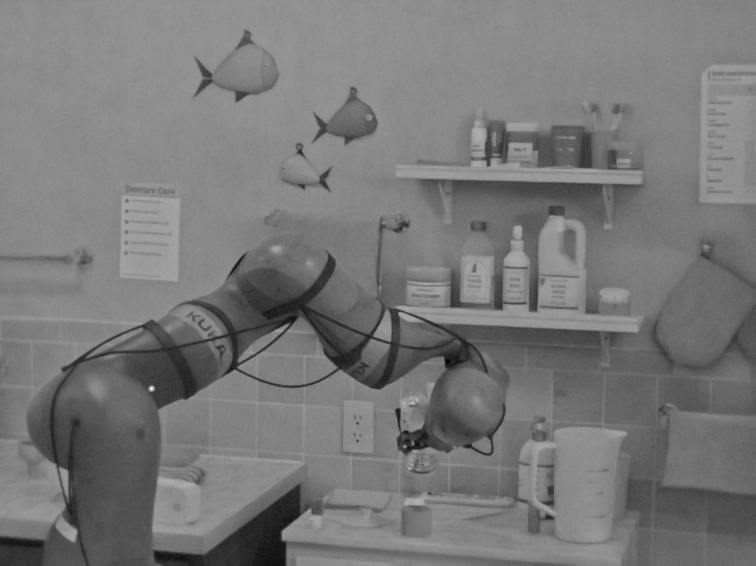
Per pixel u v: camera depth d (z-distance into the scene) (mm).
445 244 3378
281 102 3439
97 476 2402
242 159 3475
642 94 3240
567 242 3311
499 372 2776
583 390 3330
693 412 3216
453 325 3392
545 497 3282
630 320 3154
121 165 3549
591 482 3045
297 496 3496
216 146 3487
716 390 3259
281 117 3442
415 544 3063
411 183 3383
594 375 3321
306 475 3507
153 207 3539
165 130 3514
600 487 3051
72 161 3579
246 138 3468
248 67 3416
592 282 3306
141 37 3506
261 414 3520
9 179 3623
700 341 3232
